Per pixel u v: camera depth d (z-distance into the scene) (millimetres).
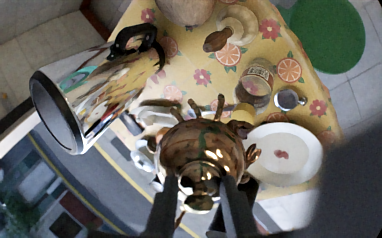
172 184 147
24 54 942
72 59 268
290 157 448
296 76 342
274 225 1967
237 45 368
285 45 320
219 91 451
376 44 622
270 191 559
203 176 157
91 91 265
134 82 349
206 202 136
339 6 395
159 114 550
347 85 861
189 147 167
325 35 481
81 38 1277
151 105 570
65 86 233
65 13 1226
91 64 279
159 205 121
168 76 494
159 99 554
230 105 458
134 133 698
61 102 228
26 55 950
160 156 179
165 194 133
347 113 942
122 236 78
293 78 348
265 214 1910
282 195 545
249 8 313
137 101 603
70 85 240
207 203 136
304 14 480
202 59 423
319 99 340
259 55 358
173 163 171
